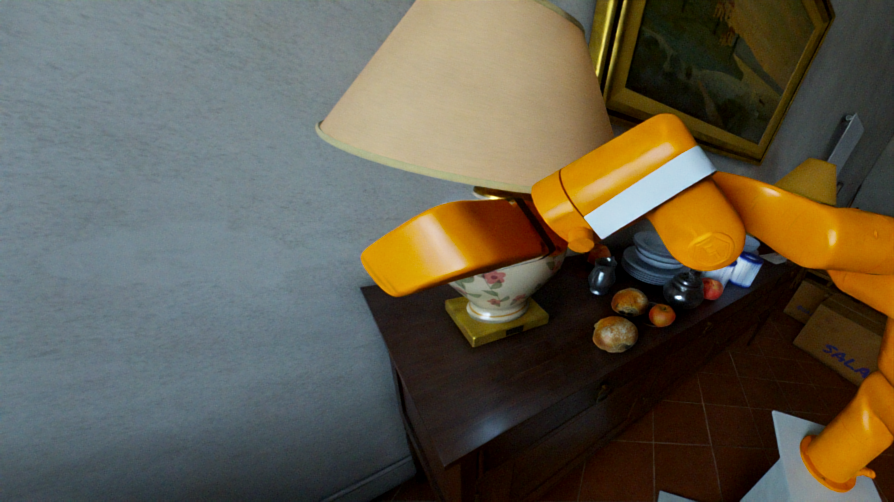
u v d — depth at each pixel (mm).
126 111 354
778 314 2957
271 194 468
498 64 318
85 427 459
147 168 382
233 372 549
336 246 559
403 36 311
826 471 616
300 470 739
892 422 500
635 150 203
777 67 1254
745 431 1574
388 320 549
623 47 716
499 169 323
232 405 574
